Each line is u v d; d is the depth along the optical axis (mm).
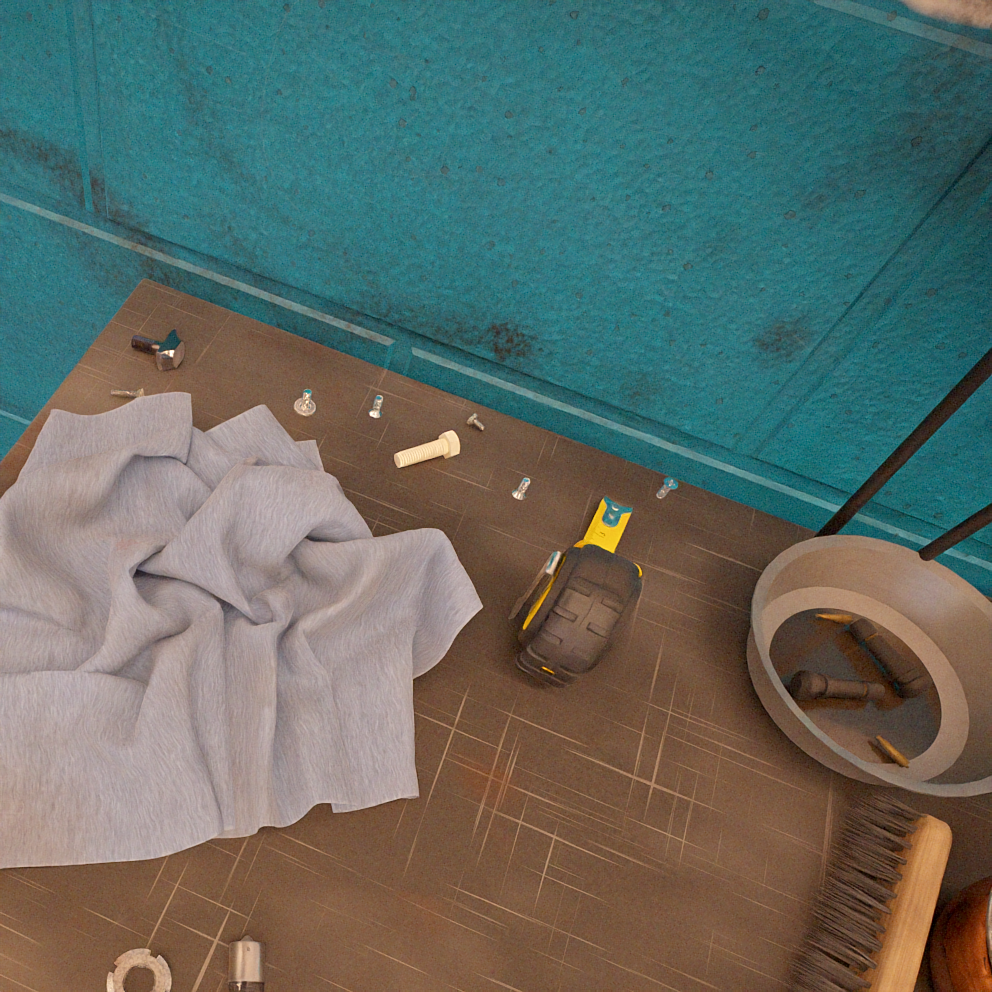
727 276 432
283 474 390
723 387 482
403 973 363
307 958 362
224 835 381
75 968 351
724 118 378
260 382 512
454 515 480
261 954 347
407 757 391
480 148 429
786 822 412
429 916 375
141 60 461
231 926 365
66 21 459
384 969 363
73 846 372
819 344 444
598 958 374
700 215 414
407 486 486
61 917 360
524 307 490
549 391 534
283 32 421
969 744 424
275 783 394
